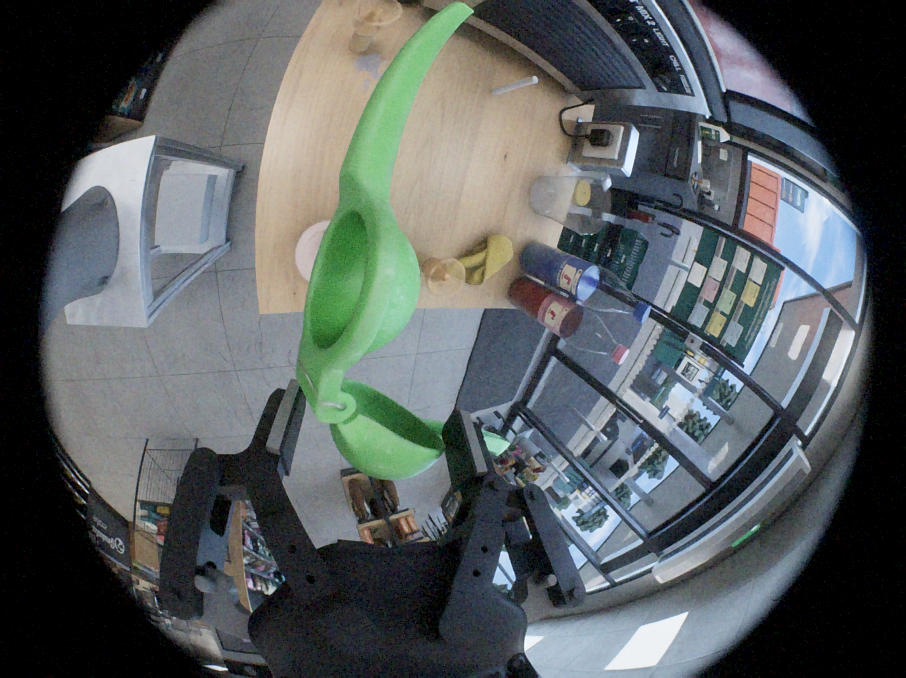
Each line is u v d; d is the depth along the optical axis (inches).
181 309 29.56
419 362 69.99
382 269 2.25
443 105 10.93
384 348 61.48
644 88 7.19
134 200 5.03
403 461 3.54
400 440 3.47
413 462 3.63
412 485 111.72
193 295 30.35
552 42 6.69
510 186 16.39
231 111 17.68
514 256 20.29
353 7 3.10
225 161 18.26
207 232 23.69
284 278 12.32
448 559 2.25
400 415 5.66
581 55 6.98
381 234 2.25
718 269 39.02
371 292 2.24
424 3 4.68
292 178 9.66
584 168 17.23
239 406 46.60
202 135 16.83
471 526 2.61
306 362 3.12
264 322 42.13
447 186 14.33
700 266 43.14
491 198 16.28
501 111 12.53
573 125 15.29
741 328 34.89
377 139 2.31
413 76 2.15
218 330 36.63
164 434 34.14
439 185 14.06
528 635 70.32
